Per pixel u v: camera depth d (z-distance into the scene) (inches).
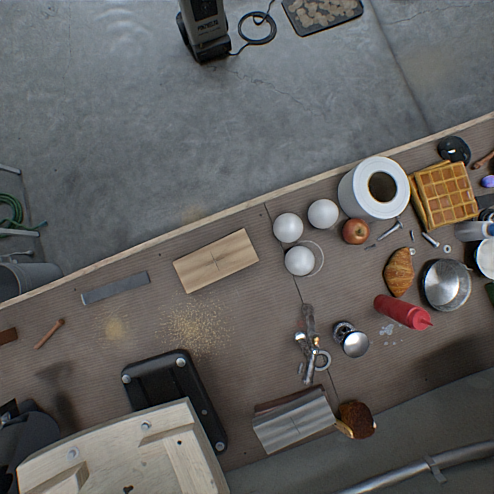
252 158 61.82
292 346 25.25
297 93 62.42
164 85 62.76
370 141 61.84
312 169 61.64
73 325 25.45
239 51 62.27
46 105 62.87
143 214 61.51
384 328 25.24
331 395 25.01
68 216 61.65
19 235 55.95
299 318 25.35
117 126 62.43
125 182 61.84
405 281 23.49
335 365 25.14
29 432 20.38
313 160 61.72
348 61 62.73
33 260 61.29
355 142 61.84
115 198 61.71
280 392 25.07
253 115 62.24
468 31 62.82
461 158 24.71
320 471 21.40
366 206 21.53
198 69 62.87
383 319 25.27
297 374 25.13
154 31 63.44
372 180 24.57
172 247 25.69
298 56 62.85
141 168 61.94
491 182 24.51
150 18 63.60
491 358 25.02
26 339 25.42
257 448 24.84
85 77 63.08
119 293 25.55
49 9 63.83
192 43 57.62
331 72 62.62
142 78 62.91
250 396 25.08
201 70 62.85
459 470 18.29
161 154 62.03
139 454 15.17
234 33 63.23
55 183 62.01
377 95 62.32
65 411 25.10
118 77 62.99
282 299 25.44
